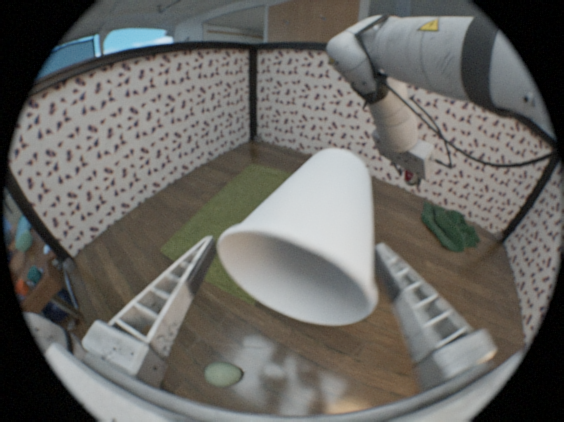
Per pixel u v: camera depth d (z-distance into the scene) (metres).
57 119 0.281
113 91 0.423
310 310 0.117
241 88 0.972
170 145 0.760
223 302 0.457
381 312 0.444
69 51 0.650
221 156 1.061
